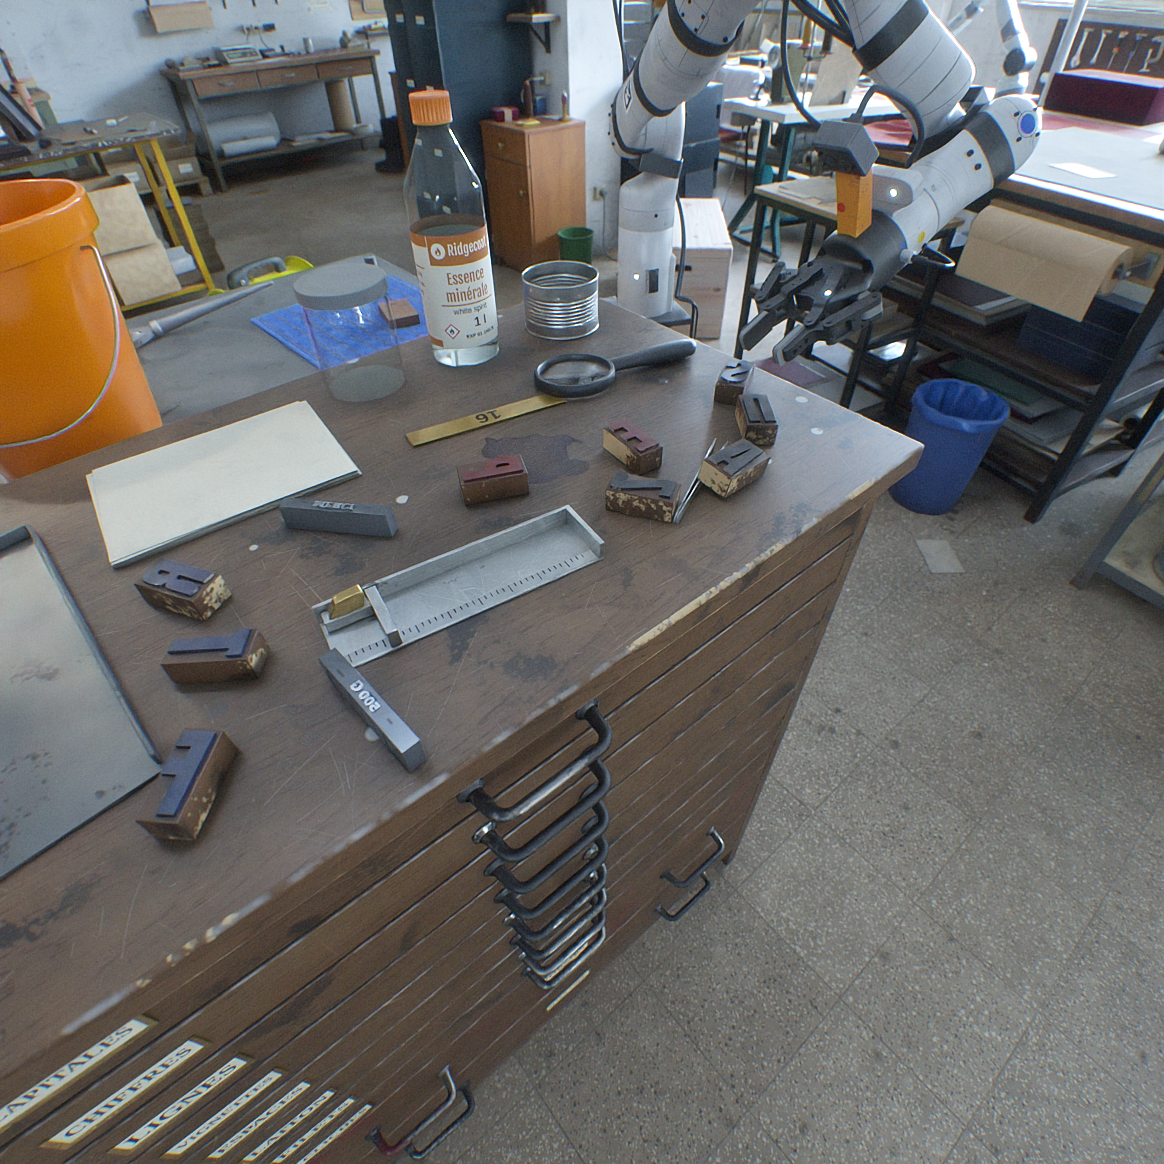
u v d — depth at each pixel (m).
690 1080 1.030
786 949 1.167
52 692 0.390
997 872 1.253
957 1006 1.091
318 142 5.530
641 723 0.547
